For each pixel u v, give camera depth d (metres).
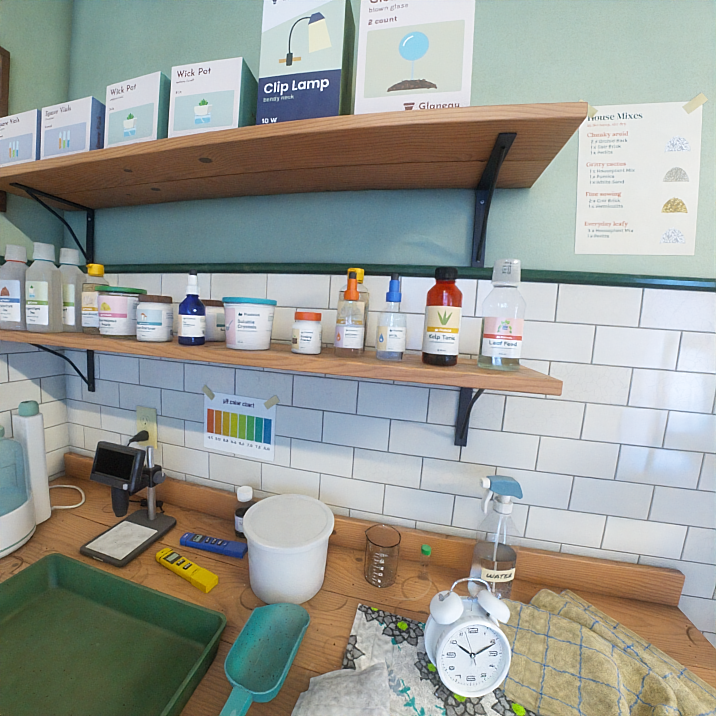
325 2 0.453
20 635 0.440
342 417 0.710
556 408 0.602
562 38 0.544
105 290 0.599
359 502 0.717
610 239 0.557
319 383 0.715
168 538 0.696
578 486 0.603
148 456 0.717
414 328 0.656
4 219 0.728
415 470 0.680
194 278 0.567
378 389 0.685
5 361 0.757
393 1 0.429
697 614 0.565
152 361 0.823
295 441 0.742
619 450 0.581
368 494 0.710
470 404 0.566
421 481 0.679
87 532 0.685
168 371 0.813
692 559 0.561
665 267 0.539
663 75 0.511
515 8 0.557
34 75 0.746
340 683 0.390
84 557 0.612
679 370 0.545
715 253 0.517
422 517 0.685
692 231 0.522
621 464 0.581
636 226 0.544
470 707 0.393
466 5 0.408
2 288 0.676
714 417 0.536
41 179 0.633
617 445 0.580
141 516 0.743
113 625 0.476
